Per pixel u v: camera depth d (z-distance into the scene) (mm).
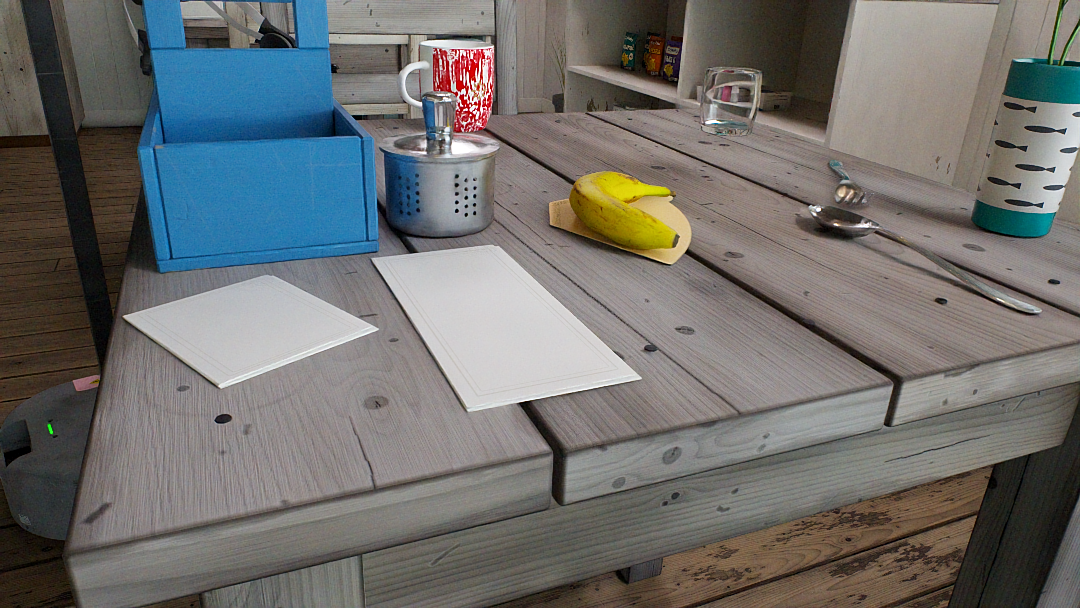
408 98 829
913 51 2190
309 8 521
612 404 337
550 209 597
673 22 3747
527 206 609
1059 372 419
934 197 682
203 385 336
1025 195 567
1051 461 566
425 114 524
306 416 316
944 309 448
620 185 592
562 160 756
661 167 745
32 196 3097
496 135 858
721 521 440
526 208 604
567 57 3667
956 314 442
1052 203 569
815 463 452
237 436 301
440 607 381
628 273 484
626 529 412
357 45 2155
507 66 1344
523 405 339
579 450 306
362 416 318
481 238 534
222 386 334
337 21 1231
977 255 541
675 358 380
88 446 292
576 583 1269
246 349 363
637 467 322
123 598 253
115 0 4135
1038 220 574
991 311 448
